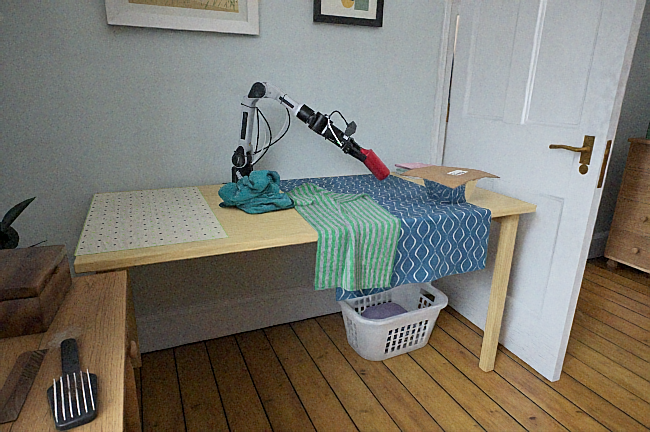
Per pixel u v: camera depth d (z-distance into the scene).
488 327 1.829
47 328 0.797
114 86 1.611
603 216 3.114
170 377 1.798
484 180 2.091
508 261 1.720
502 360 1.961
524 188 1.854
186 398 1.681
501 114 1.948
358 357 1.959
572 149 1.548
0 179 1.550
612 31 1.436
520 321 1.940
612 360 1.981
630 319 2.340
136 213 1.414
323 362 1.918
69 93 1.559
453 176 1.586
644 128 3.010
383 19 1.974
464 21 2.092
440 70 2.155
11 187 1.570
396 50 2.047
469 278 2.243
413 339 1.978
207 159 1.831
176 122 1.738
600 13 1.478
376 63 2.024
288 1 1.779
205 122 1.784
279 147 1.948
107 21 1.516
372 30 1.968
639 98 2.892
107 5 1.502
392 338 1.901
